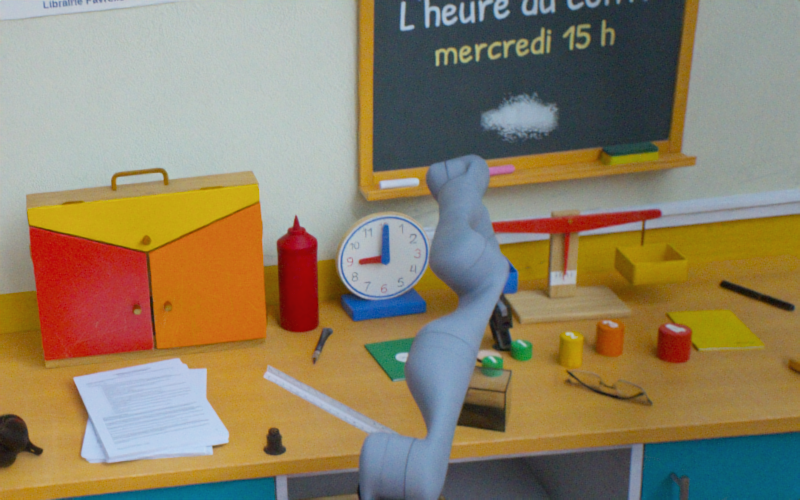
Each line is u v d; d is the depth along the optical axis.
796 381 2.107
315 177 2.456
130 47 2.336
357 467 2.017
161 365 2.305
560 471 2.361
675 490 2.081
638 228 2.519
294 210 2.482
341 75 2.378
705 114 2.446
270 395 2.205
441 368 1.731
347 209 2.487
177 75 2.361
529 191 2.491
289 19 2.331
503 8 2.330
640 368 2.185
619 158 2.399
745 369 2.155
